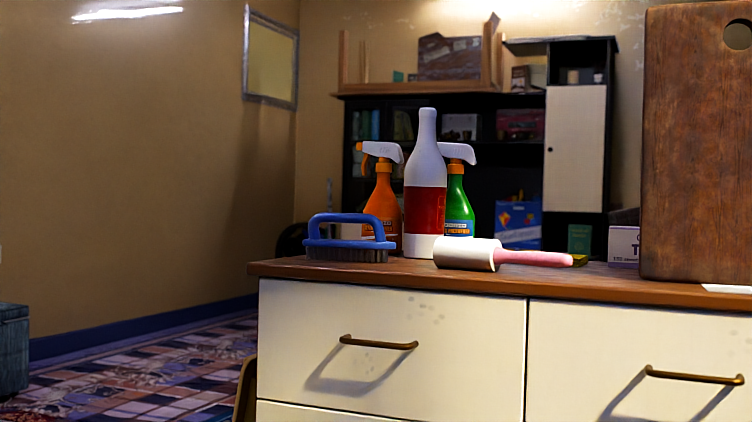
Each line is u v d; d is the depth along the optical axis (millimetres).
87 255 4011
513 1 5517
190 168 4840
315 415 1185
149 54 4425
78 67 3904
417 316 1121
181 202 4764
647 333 1002
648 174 1092
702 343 977
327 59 6077
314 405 1186
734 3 1058
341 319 1167
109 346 4053
